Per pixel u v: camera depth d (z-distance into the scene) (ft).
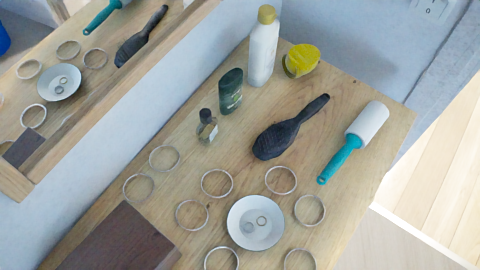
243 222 2.394
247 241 2.324
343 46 3.410
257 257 2.317
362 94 2.903
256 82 2.852
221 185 2.537
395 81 3.331
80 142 2.020
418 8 2.561
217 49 2.858
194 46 2.534
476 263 5.174
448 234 5.379
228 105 2.675
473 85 6.690
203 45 2.634
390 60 3.189
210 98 2.862
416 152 6.018
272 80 2.950
